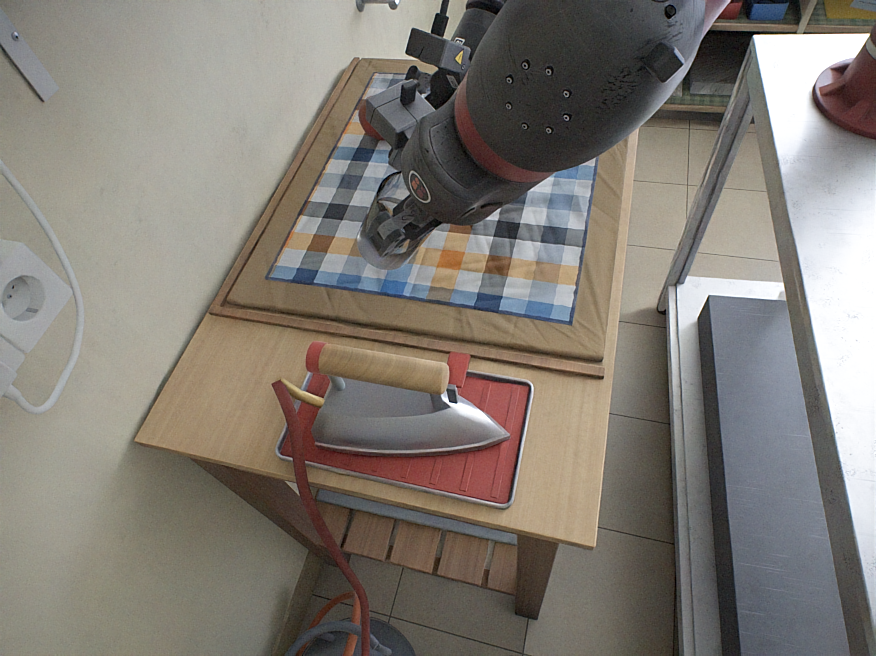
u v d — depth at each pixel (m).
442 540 1.352
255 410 0.678
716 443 1.188
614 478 1.388
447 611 1.266
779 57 0.949
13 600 0.563
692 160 1.968
